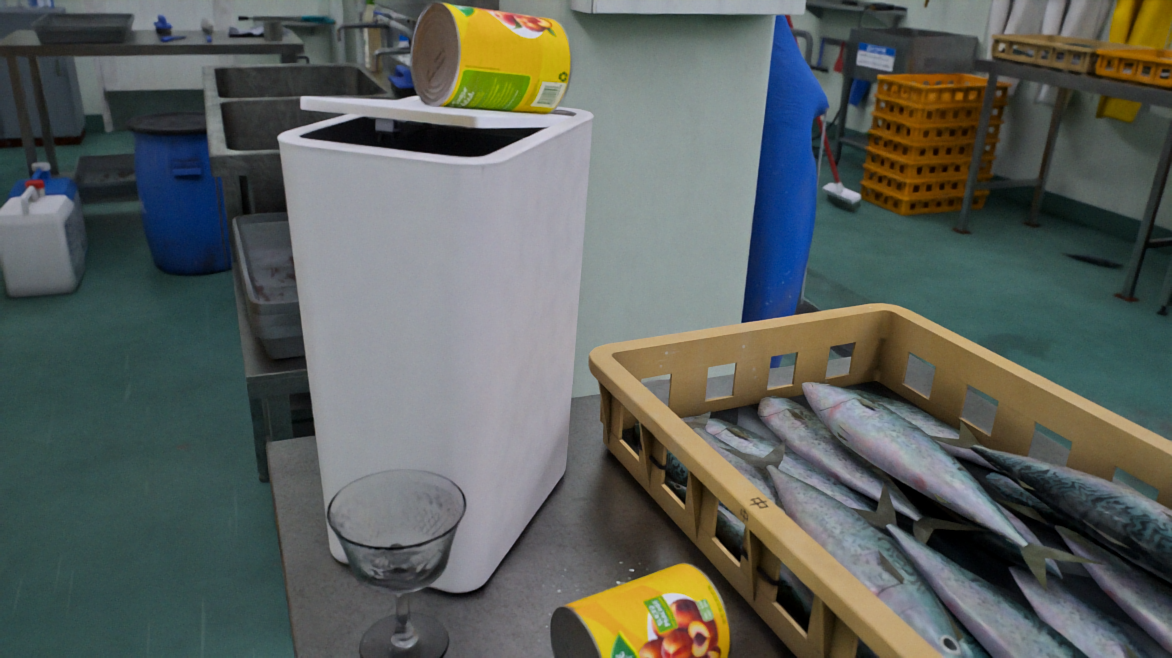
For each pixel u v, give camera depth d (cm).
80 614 192.3
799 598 69.5
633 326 216.7
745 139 208.4
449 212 60.5
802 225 227.1
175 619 191.9
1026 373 90.8
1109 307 380.2
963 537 80.0
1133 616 70.9
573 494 87.3
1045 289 397.8
